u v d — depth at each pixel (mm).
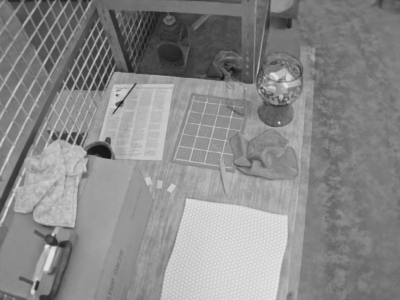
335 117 2363
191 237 1159
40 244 916
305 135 2314
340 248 1933
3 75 2853
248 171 1239
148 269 1124
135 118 1421
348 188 2106
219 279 1086
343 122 2338
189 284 1086
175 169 1294
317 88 2496
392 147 2213
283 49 2707
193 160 1303
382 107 2371
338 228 1991
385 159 2176
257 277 1079
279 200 1201
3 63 2928
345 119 2349
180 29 1680
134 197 1033
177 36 1674
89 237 916
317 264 1903
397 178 2105
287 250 1115
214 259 1118
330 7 2916
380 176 2123
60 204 963
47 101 1142
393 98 2401
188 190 1249
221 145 1324
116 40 1451
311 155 2239
